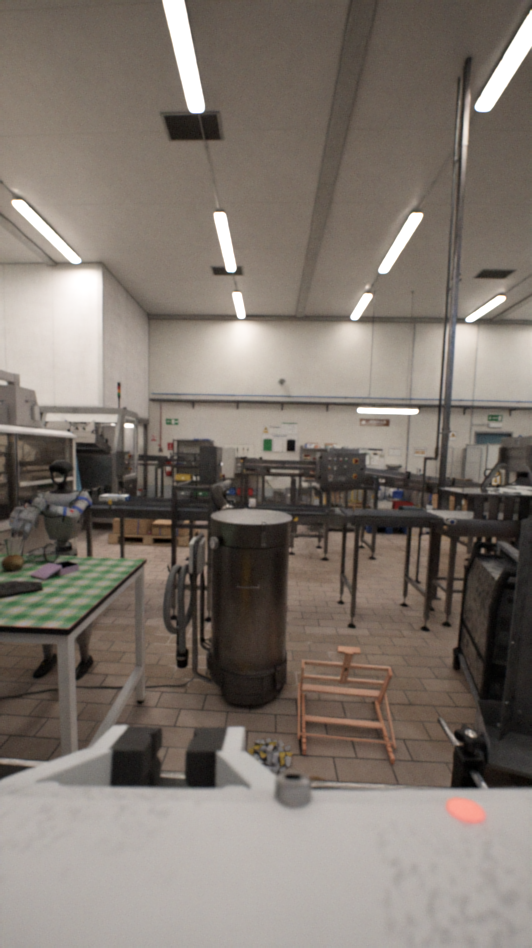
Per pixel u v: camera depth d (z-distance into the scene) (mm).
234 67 3178
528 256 6040
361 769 1535
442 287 7283
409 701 1978
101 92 3430
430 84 3269
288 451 9392
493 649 1690
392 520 2775
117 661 2286
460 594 3571
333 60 3095
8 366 6918
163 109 3602
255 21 2816
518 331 8895
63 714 1159
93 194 4861
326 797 57
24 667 2187
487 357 8986
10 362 6909
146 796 57
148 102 3528
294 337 9156
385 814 52
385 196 4763
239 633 1838
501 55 2990
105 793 58
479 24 2773
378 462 9297
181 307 8702
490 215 5053
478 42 2901
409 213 5084
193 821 51
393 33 2867
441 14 2720
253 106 3550
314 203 4946
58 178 4571
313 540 5700
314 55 3059
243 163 4280
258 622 1834
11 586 1405
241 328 9195
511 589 1676
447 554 5060
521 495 2730
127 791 59
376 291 7567
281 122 3720
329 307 8471
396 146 3969
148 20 2822
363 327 9057
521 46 2821
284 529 1877
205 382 9359
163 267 6807
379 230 5500
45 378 6906
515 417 9086
